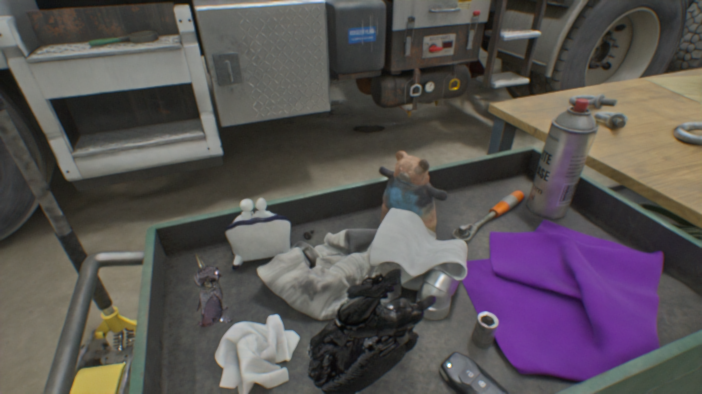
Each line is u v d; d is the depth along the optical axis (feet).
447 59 7.348
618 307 1.495
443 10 6.604
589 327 1.552
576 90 3.214
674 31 8.404
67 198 7.291
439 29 6.966
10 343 4.660
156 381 1.361
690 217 1.839
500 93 11.689
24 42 5.324
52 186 7.662
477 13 6.905
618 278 1.788
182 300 1.743
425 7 6.621
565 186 2.063
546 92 8.564
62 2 6.607
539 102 3.001
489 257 1.940
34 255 5.971
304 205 2.110
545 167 2.078
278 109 6.309
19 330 4.815
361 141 9.106
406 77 7.544
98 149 5.562
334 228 2.156
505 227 2.136
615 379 1.200
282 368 1.458
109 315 4.012
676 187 1.973
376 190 2.230
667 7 7.990
